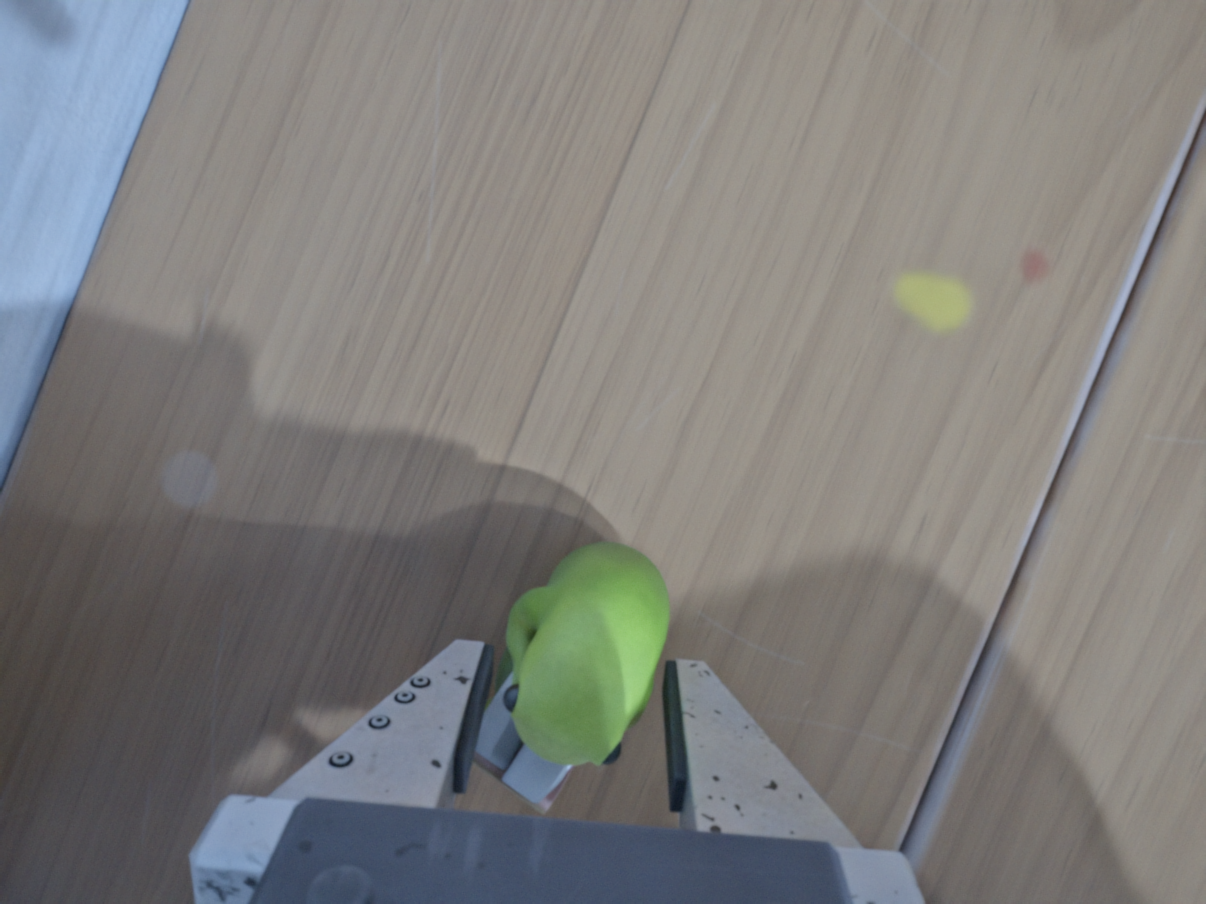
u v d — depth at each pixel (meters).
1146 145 0.192
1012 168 0.192
